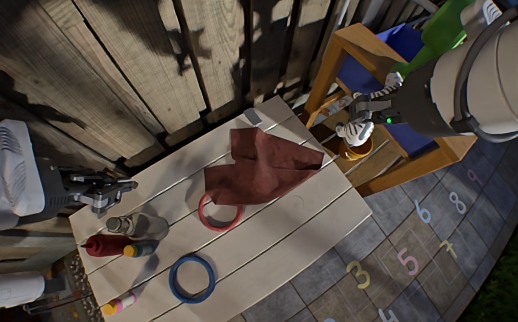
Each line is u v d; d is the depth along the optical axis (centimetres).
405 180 50.4
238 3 47.0
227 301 50.3
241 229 57.7
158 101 55.7
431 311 87.6
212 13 42.6
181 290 51.1
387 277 95.8
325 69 56.6
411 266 97.4
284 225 58.1
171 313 48.6
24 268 80.5
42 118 39.4
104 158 61.2
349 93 59.7
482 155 123.1
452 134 14.2
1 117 30.2
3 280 37.7
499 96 8.7
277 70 76.7
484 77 9.2
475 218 106.0
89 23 29.6
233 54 57.4
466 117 11.0
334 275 97.3
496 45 8.4
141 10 33.3
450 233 103.2
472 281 91.8
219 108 76.3
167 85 52.9
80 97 39.5
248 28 55.8
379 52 44.1
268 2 47.9
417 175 45.9
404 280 94.8
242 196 59.3
